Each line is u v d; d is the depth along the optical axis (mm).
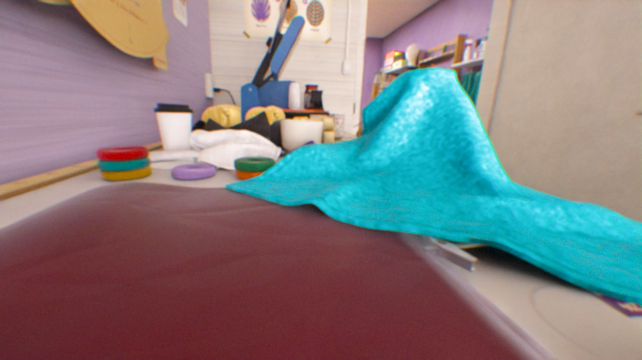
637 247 203
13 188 293
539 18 1458
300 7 1477
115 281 147
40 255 154
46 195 292
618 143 1117
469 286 155
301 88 1590
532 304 145
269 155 497
